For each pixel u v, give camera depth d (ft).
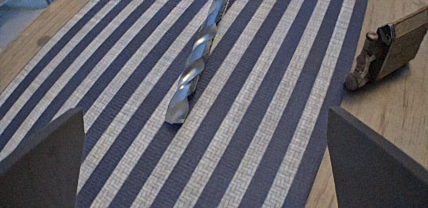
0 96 0.605
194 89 0.563
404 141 0.513
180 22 0.697
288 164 0.497
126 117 0.560
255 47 0.643
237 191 0.476
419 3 0.738
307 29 0.670
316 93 0.573
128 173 0.499
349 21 0.683
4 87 0.628
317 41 0.648
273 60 0.621
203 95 0.581
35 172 0.231
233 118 0.550
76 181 0.319
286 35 0.660
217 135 0.533
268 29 0.672
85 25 0.714
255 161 0.503
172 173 0.497
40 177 0.239
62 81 0.617
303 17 0.692
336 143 0.330
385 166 0.227
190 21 0.697
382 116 0.545
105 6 0.751
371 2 0.735
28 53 0.685
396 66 0.572
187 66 0.579
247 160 0.505
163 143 0.528
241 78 0.599
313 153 0.505
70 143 0.309
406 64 0.614
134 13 0.726
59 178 0.277
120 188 0.484
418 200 0.179
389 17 0.702
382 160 0.233
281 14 0.700
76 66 0.639
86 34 0.695
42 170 0.244
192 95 0.582
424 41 0.654
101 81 0.611
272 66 0.613
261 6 0.718
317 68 0.606
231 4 0.726
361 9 0.708
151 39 0.671
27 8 5.753
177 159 0.511
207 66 0.619
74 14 0.754
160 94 0.586
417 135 0.517
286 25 0.678
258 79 0.596
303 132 0.528
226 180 0.487
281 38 0.656
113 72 0.623
